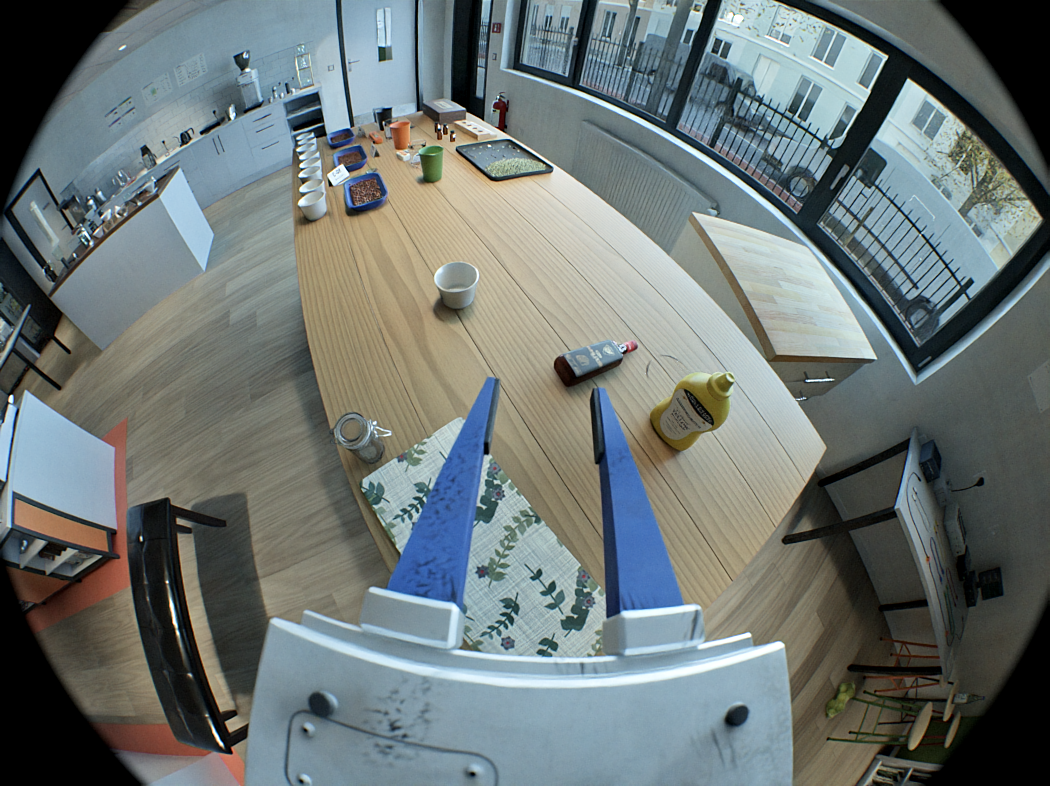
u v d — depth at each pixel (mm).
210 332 1556
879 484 1177
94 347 1248
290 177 2580
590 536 464
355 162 928
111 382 1183
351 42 2198
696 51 1116
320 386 522
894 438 1051
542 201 874
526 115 2504
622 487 99
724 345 690
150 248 1255
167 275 1533
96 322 1088
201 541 986
